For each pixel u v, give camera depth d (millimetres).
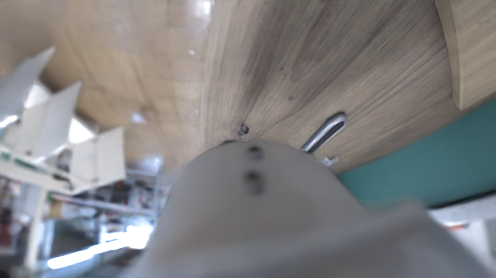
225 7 52
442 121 133
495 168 77
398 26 52
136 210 2092
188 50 766
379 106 113
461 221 100
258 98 106
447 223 116
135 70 826
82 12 414
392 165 231
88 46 586
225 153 50
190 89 1043
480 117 99
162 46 717
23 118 548
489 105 87
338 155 219
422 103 105
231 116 124
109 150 1260
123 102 1079
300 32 63
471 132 111
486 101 87
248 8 53
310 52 73
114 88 927
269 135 155
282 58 77
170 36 673
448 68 66
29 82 354
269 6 53
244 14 56
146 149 1970
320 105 114
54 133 584
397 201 209
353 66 79
